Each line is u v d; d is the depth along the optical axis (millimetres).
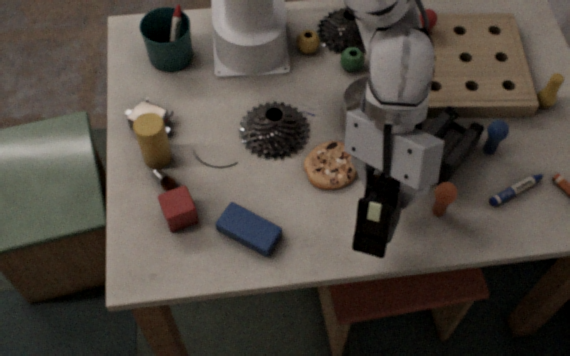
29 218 1233
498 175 1046
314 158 1036
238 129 1079
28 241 1209
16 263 1280
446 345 1416
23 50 1815
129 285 936
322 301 1422
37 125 1342
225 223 965
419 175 801
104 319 1427
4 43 1826
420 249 976
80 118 1353
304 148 1063
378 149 845
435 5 1236
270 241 952
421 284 1185
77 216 1238
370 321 1439
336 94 1121
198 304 1449
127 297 927
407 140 801
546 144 1079
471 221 1003
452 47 1140
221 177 1032
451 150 1012
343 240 981
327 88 1128
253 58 1099
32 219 1232
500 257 973
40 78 1766
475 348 1414
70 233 1221
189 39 1107
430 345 1415
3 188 1265
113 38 1174
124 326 1420
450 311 1321
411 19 821
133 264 953
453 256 972
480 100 1082
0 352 1385
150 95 1110
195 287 937
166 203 954
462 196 1025
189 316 1435
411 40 760
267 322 1432
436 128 1032
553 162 1061
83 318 1427
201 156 1051
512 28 1166
